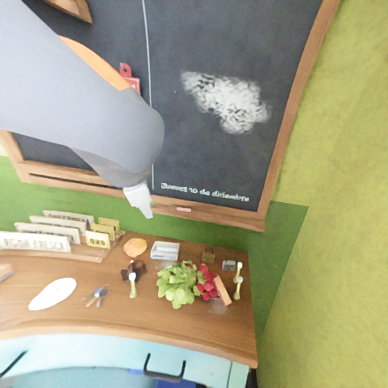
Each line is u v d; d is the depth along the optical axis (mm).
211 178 714
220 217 745
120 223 888
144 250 795
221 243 867
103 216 883
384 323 420
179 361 590
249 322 603
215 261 792
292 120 595
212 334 563
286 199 741
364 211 476
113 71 292
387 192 433
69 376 986
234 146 655
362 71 567
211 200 753
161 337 545
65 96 197
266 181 684
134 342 579
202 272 680
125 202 837
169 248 803
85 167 760
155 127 298
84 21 579
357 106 582
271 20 522
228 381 603
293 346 734
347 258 506
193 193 750
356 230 490
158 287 666
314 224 683
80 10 544
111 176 363
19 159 769
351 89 582
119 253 775
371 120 519
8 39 176
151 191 769
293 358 733
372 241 445
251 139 639
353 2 529
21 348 606
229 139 648
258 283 937
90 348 605
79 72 204
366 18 536
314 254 655
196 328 571
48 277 672
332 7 504
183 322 580
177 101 620
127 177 372
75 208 882
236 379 591
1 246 748
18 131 201
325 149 651
